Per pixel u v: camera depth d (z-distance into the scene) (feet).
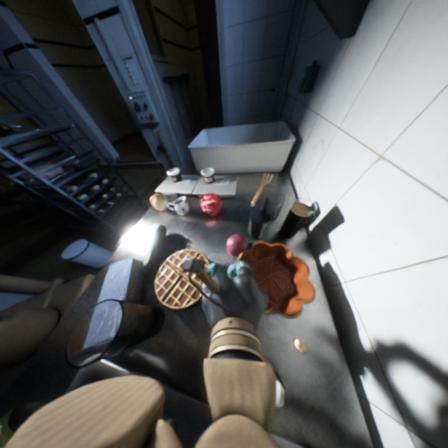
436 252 0.485
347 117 1.001
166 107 5.201
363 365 0.714
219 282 0.534
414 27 0.617
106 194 4.505
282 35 3.276
